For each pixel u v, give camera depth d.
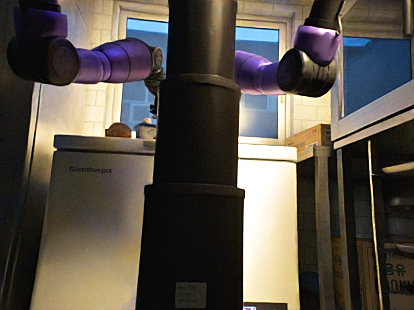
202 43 0.587
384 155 1.457
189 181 0.533
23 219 1.367
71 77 0.894
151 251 0.525
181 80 0.566
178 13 0.612
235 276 0.531
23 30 0.815
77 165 1.369
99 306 1.291
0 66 1.397
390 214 2.165
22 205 1.349
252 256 1.379
